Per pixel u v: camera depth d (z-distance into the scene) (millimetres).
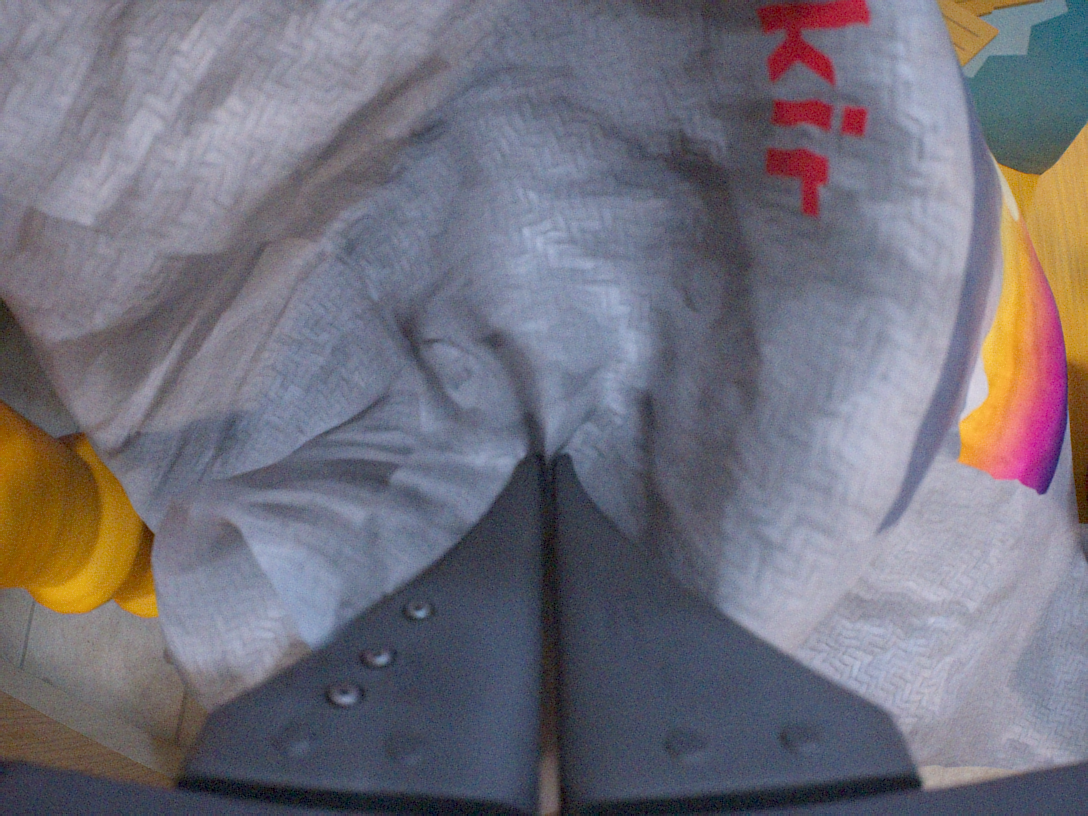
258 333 184
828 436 104
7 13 82
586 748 79
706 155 135
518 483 147
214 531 131
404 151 162
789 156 111
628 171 150
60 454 172
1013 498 183
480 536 126
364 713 82
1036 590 219
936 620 195
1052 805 58
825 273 105
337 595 121
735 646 94
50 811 58
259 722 80
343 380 201
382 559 132
